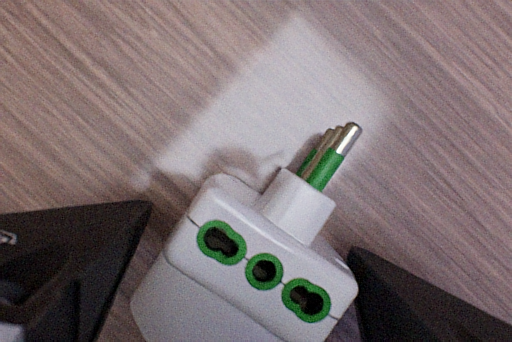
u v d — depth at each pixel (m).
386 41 0.125
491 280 0.130
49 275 0.057
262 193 0.128
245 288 0.082
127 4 0.124
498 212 0.129
